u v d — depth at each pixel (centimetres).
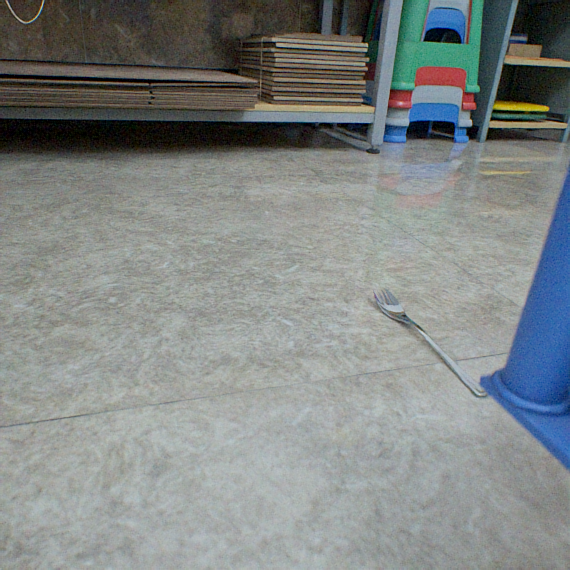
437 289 62.4
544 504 32.4
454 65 167.5
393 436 37.6
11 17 158.2
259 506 31.2
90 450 34.8
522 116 186.6
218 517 30.3
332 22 187.2
